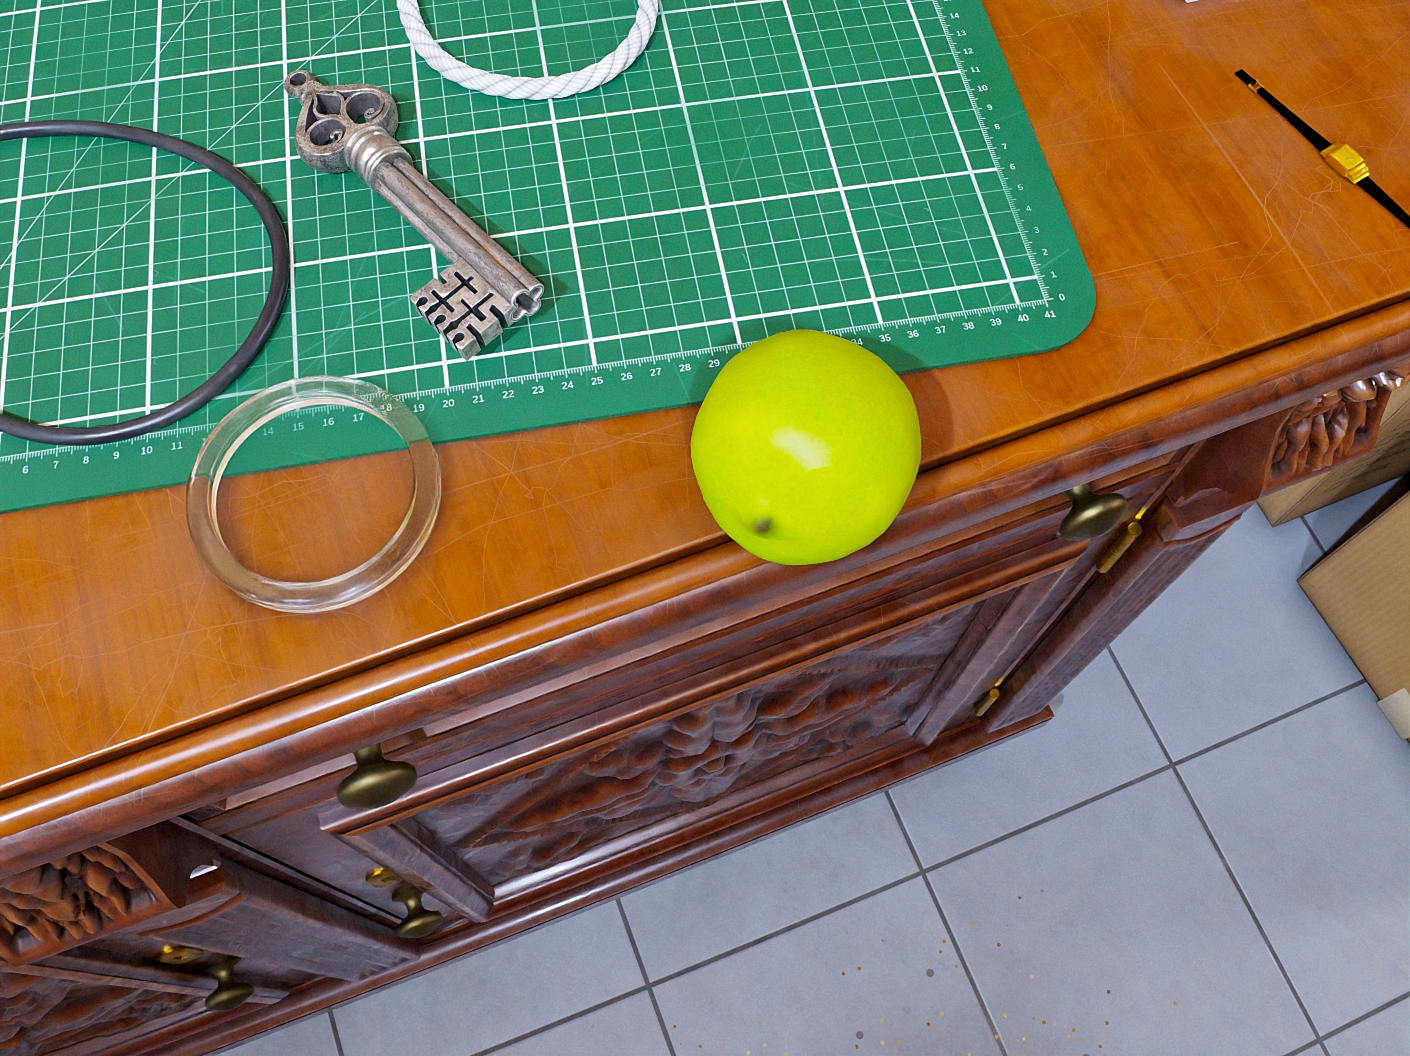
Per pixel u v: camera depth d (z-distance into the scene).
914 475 0.342
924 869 1.207
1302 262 0.423
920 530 0.394
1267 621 1.326
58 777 0.344
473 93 0.445
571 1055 1.128
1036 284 0.413
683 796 0.904
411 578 0.365
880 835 1.220
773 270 0.413
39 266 0.409
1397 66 0.465
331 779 0.549
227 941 0.688
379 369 0.394
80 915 0.466
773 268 0.413
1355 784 1.250
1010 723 1.094
